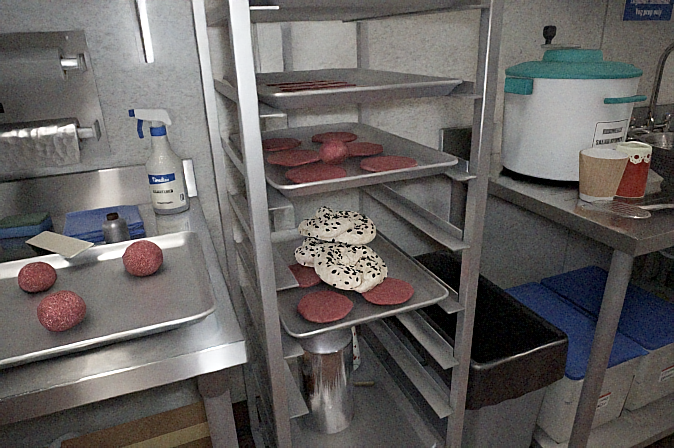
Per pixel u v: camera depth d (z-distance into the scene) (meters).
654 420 1.301
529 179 1.225
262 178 0.619
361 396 1.185
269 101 0.633
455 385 0.936
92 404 1.313
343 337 1.016
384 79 0.941
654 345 1.233
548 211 1.053
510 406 1.051
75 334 0.627
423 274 0.942
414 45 1.296
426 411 1.241
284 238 1.173
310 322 0.829
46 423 1.281
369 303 0.882
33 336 0.625
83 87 1.026
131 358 0.577
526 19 1.403
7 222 0.966
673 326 1.312
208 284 0.703
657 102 1.753
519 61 1.447
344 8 0.642
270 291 0.685
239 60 0.556
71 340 0.614
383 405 1.153
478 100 0.719
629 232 0.882
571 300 1.464
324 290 0.933
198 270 0.778
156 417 1.077
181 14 1.054
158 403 1.394
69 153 0.977
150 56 1.054
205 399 0.668
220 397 0.667
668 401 1.366
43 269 0.730
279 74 1.033
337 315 0.827
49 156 0.965
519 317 1.145
